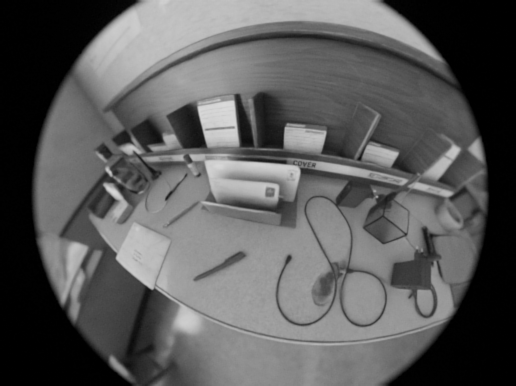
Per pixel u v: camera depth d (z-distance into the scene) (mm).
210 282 208
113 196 368
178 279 209
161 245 254
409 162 263
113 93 269
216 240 264
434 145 161
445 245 138
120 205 327
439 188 205
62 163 223
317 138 343
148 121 402
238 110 340
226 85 274
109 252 519
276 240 255
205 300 185
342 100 241
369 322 123
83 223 359
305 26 113
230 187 256
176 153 401
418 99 140
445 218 170
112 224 304
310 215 283
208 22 134
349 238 235
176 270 221
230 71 239
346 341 114
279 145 423
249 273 217
